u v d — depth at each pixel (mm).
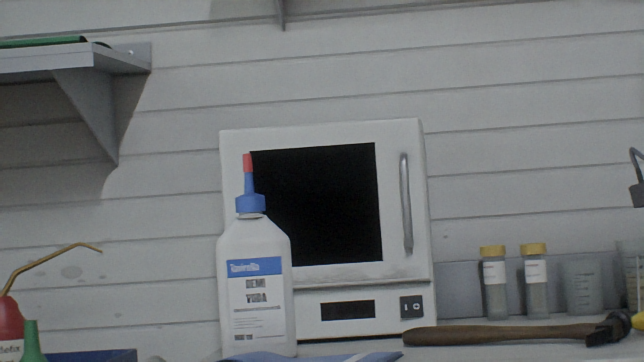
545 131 2193
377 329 1932
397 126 1923
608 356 1589
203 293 2232
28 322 1973
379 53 2225
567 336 1735
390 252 1916
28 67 1930
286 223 1926
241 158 1934
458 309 2163
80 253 2254
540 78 2198
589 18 2195
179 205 2242
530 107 2197
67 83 2011
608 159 2182
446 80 2211
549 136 2192
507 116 2200
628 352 1612
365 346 1865
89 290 2251
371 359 1646
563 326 1742
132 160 2253
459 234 2199
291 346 1782
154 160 2249
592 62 2191
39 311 2256
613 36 2192
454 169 2204
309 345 1926
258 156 1932
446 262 2172
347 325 1935
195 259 2236
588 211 2184
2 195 2270
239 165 1934
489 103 2203
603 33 2193
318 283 1919
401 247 1915
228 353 1776
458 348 1769
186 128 2246
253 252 1781
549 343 1754
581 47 2194
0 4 2284
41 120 2271
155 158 2250
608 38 2191
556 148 2190
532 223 2189
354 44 2227
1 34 2282
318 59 2234
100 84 2182
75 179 2260
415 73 2216
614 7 2192
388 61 2221
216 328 2228
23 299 2259
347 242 1919
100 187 2255
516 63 2202
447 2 2221
